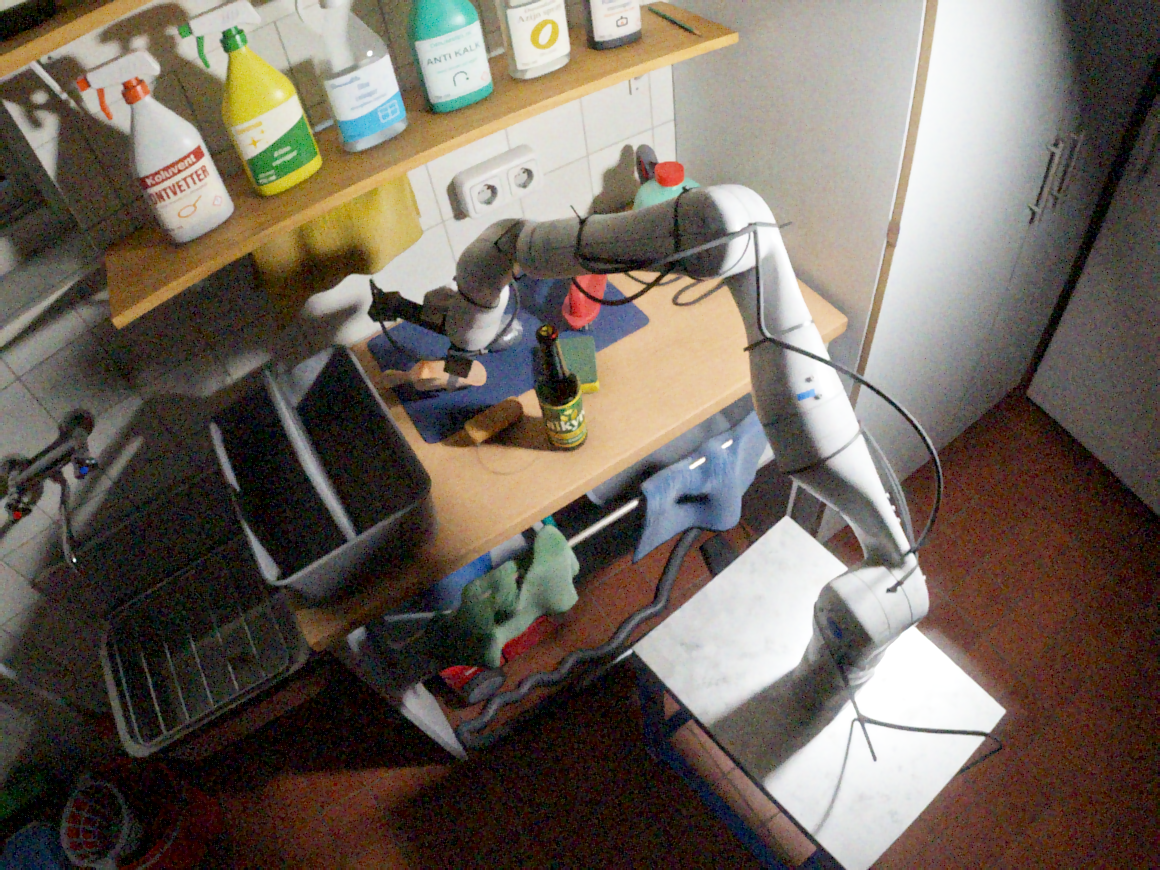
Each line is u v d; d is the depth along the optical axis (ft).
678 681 3.263
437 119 3.133
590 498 4.590
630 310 4.121
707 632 3.388
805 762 2.951
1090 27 3.061
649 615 6.026
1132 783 4.532
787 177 3.813
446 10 2.796
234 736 4.288
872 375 4.218
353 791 5.449
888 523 2.304
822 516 5.465
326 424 3.893
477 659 3.588
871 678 2.899
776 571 3.527
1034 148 3.571
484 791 5.372
